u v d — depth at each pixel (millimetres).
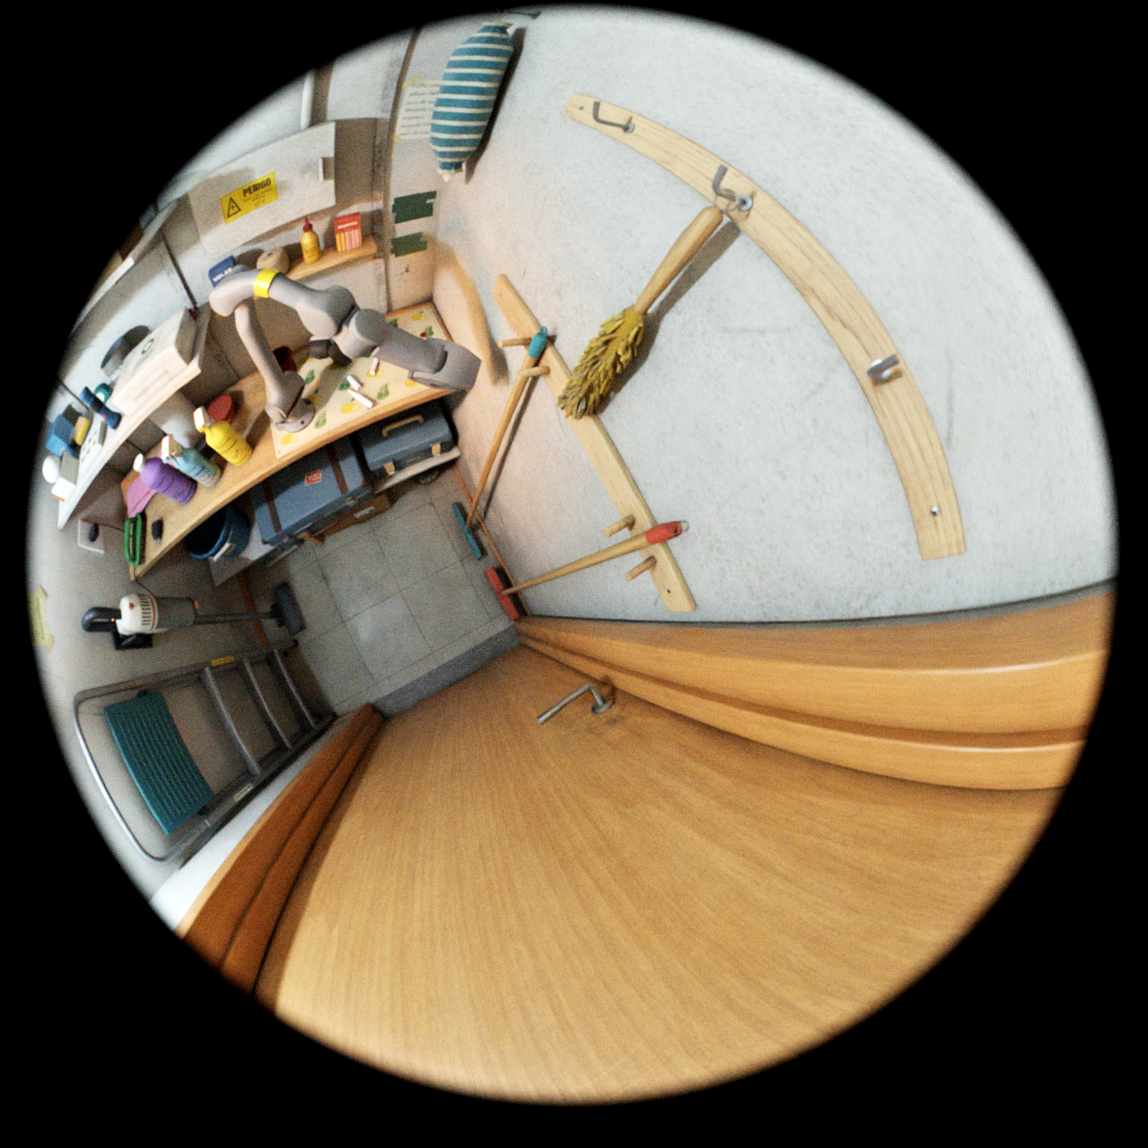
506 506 1082
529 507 895
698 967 89
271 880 190
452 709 1017
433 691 1380
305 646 1185
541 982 106
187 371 247
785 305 178
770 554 318
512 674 1112
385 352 419
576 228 286
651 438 396
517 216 340
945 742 99
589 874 231
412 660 1372
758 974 60
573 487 632
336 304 310
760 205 125
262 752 687
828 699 212
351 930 157
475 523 1585
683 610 479
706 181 137
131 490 324
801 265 138
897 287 93
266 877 188
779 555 308
